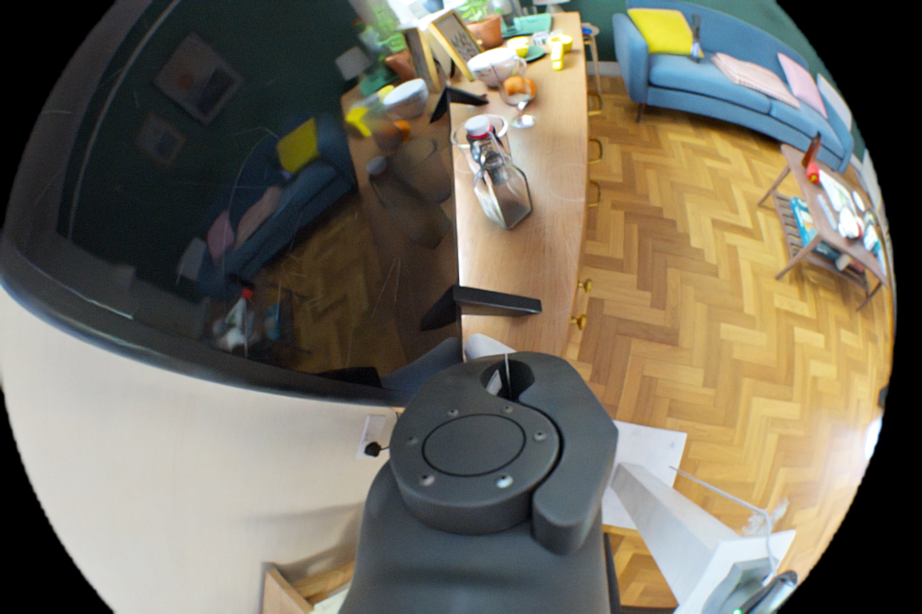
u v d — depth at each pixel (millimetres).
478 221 372
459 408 79
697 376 712
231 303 64
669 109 1111
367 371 121
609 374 882
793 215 478
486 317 315
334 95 118
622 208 1073
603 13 945
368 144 150
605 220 1094
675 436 672
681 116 1056
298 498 484
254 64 65
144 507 166
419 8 625
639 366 838
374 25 174
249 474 375
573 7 1005
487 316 315
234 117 62
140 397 205
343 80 127
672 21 584
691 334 773
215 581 236
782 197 521
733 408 591
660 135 1091
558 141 368
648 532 324
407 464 55
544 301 293
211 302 58
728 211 801
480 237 360
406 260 177
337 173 120
